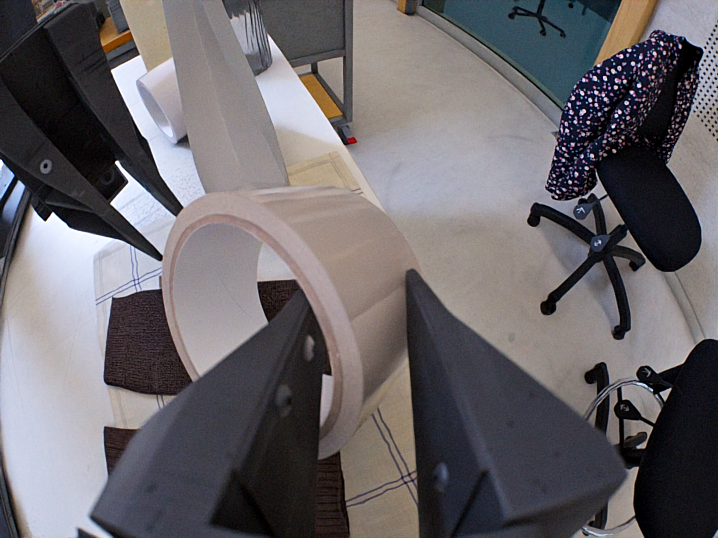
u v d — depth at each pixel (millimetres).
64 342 229
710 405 309
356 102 1493
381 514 185
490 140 1400
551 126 1491
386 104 1489
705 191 752
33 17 79
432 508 59
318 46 910
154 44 370
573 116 721
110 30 606
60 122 102
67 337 231
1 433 172
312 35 863
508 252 1142
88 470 180
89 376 218
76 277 259
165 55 394
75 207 112
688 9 416
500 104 1541
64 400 205
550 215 1083
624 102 551
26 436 180
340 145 325
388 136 1384
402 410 218
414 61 1699
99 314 243
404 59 1706
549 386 928
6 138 67
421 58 1721
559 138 812
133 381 215
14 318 234
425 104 1499
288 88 373
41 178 86
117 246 273
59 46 69
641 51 437
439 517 53
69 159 120
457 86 1592
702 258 854
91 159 134
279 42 841
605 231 1012
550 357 971
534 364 963
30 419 189
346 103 1168
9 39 69
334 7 796
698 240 617
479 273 1104
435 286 1083
